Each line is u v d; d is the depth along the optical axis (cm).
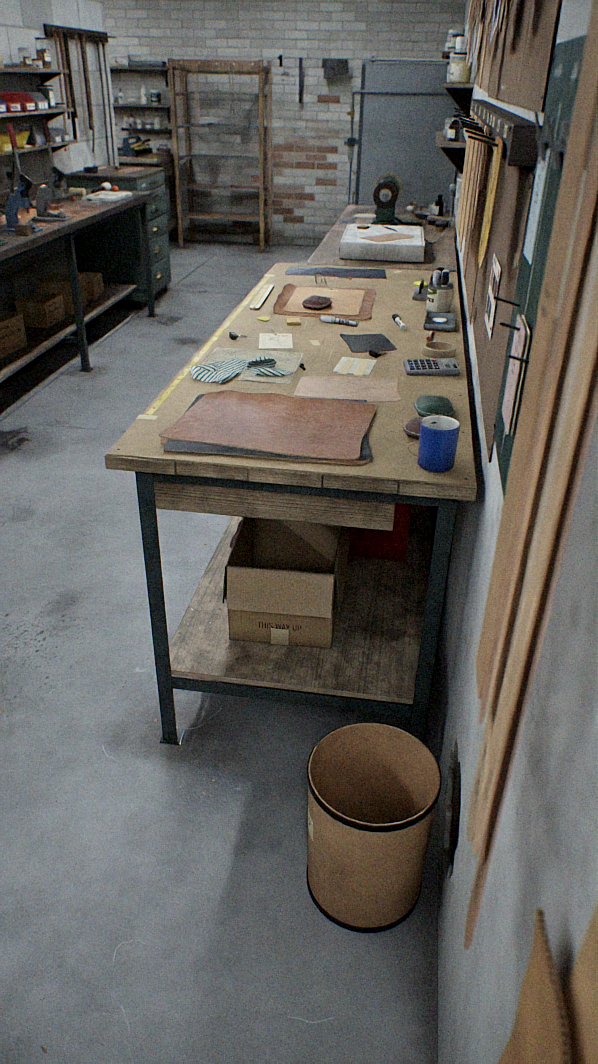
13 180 441.6
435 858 179.6
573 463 52.1
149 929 163.3
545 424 59.6
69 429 390.5
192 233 835.2
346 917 162.1
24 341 435.1
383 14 711.5
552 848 71.0
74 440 379.0
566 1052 52.9
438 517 160.9
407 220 447.6
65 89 521.5
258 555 235.5
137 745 207.9
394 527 236.2
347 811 180.4
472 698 143.2
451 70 377.8
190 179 807.1
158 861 177.5
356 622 214.6
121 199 498.8
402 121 470.1
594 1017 52.4
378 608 220.5
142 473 166.5
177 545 296.5
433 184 485.4
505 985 86.6
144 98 766.2
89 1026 146.5
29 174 499.0
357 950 160.3
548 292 67.6
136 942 160.8
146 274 558.2
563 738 70.9
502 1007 87.1
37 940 160.8
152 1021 147.5
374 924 161.9
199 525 309.9
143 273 574.7
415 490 154.1
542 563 55.2
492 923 98.9
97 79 584.9
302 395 192.4
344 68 724.9
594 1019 52.4
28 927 163.2
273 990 152.9
